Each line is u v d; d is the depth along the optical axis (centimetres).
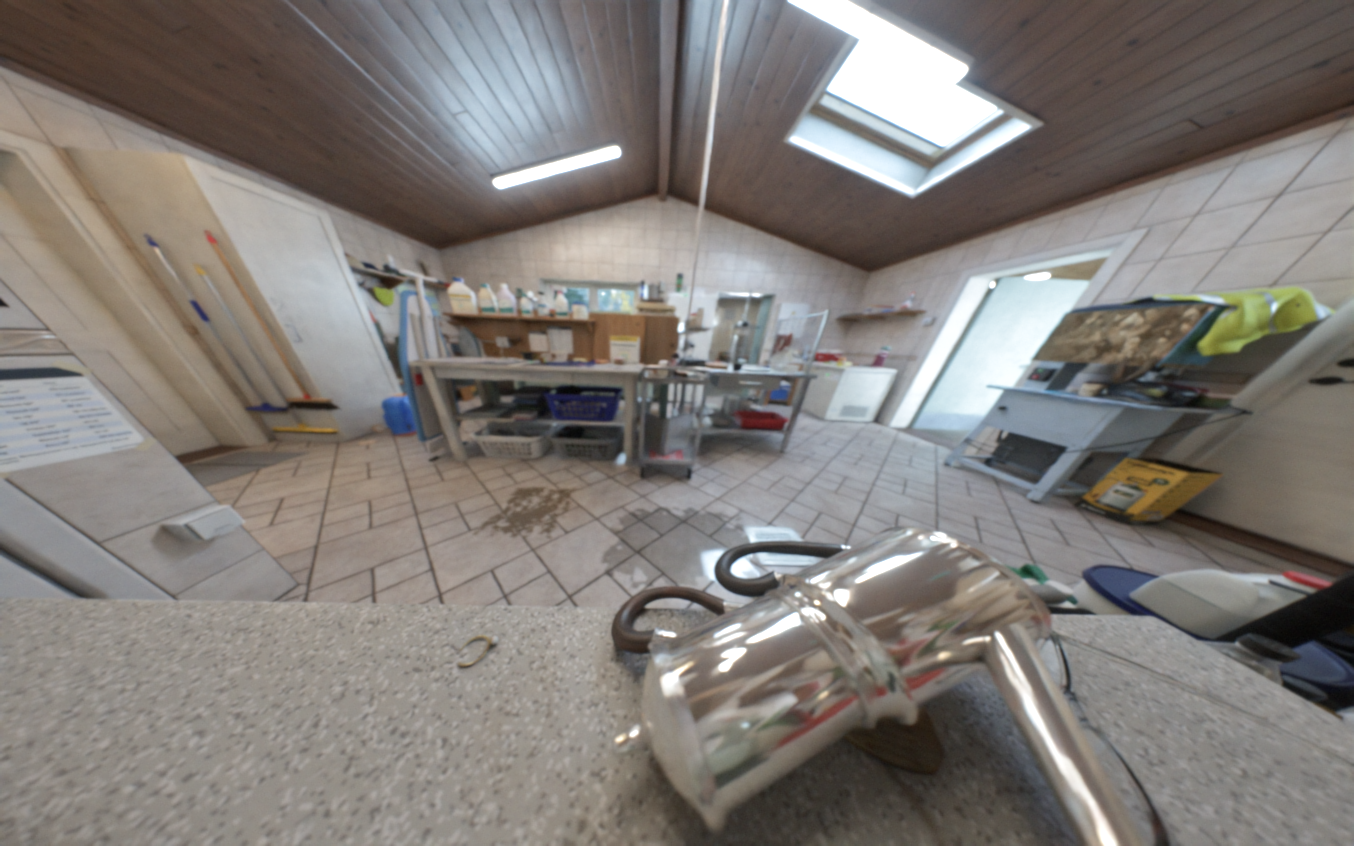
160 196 137.8
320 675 17.9
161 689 16.9
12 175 123.4
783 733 12.1
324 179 211.0
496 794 13.6
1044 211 199.1
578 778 14.2
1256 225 128.2
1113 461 163.6
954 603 15.6
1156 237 154.0
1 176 123.6
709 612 23.3
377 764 14.3
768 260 356.4
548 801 13.4
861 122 195.0
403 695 17.1
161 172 133.4
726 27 147.9
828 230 304.3
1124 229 164.9
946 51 129.4
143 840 12.0
